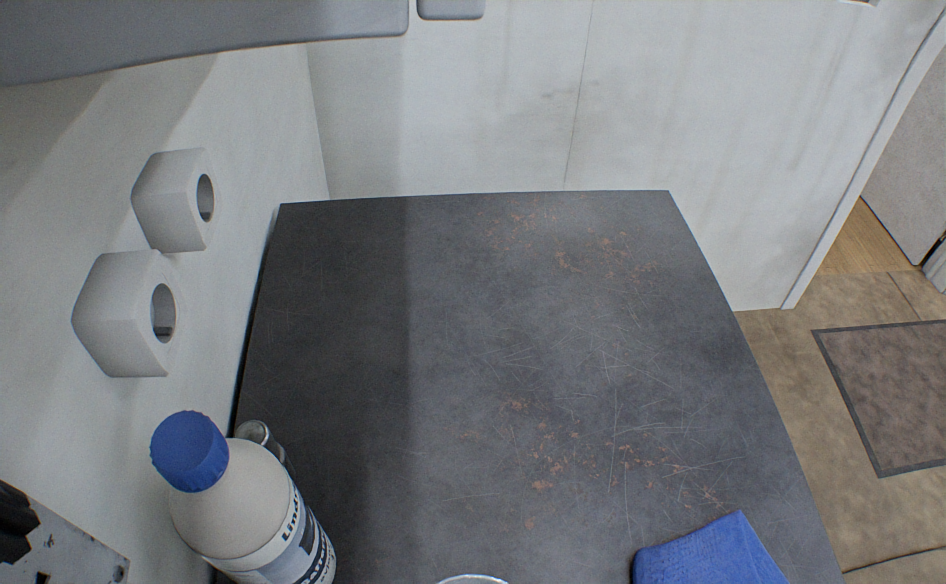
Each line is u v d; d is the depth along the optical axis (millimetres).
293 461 510
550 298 668
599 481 508
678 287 688
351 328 626
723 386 585
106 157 321
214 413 508
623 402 570
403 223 753
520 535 470
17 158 228
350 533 465
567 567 450
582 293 675
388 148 1221
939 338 1740
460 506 488
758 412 561
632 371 597
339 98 1113
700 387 584
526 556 457
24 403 228
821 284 1927
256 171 697
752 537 453
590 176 1335
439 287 674
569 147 1268
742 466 516
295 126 936
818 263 1656
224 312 561
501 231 748
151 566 334
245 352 625
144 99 373
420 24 1012
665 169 1337
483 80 1119
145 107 376
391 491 495
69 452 262
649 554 434
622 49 1086
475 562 452
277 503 307
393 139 1205
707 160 1324
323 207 773
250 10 119
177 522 289
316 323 629
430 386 577
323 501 484
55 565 216
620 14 1026
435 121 1182
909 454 1406
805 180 1396
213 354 520
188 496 275
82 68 120
